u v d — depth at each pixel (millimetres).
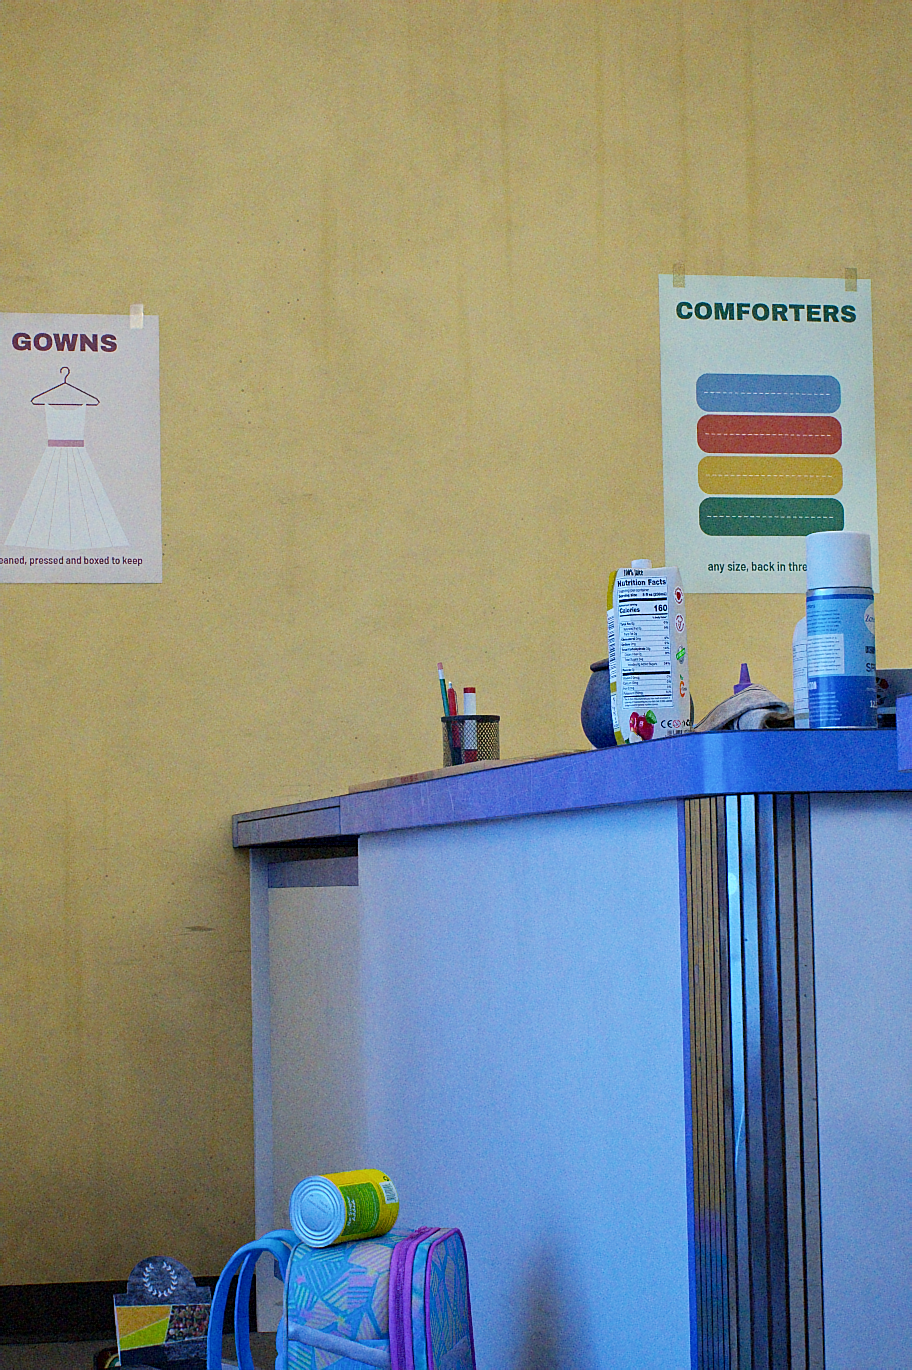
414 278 5873
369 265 5856
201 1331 4568
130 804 5695
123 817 5690
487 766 3831
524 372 5906
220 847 5724
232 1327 5665
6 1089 5614
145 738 5708
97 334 5737
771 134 6043
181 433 5760
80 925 5661
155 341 5759
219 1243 5676
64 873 5661
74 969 5653
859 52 6092
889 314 6070
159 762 5711
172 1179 5666
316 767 5772
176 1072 5680
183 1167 5672
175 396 5762
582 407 5926
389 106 5885
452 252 5892
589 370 5934
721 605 5958
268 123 5833
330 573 5802
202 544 5754
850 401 6039
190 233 5788
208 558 5755
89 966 5660
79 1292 5614
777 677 5973
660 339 5965
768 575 5980
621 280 5959
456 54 5919
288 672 5772
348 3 5881
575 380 5926
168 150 5789
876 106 6092
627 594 3328
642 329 5961
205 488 5762
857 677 3056
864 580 3070
